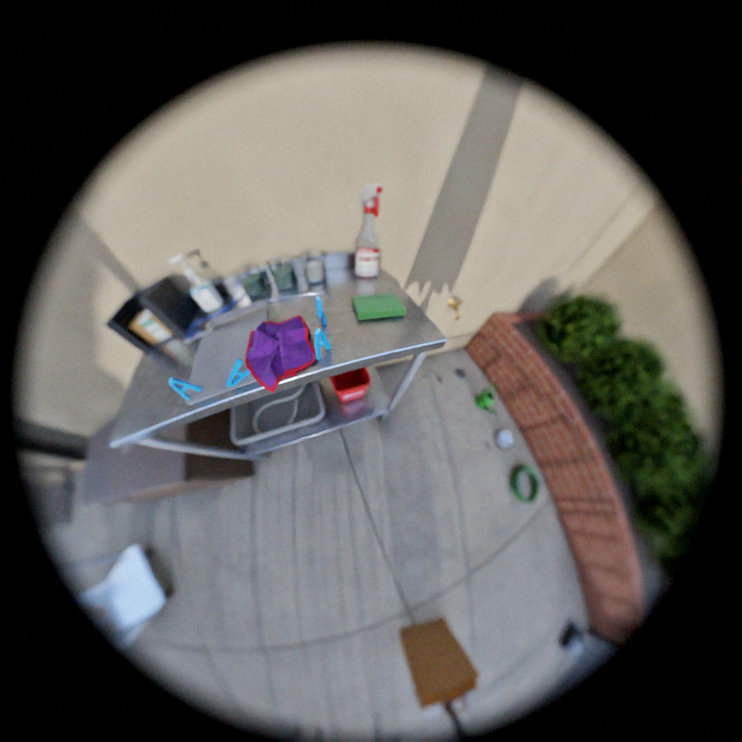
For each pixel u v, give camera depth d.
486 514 0.868
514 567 0.673
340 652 0.433
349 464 1.000
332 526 0.820
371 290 0.449
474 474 0.998
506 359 1.155
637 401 0.419
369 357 0.324
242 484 0.871
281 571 0.659
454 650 0.330
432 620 0.547
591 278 0.923
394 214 0.391
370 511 0.875
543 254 0.630
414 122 0.149
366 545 0.780
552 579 0.573
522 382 1.066
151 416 0.223
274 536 0.754
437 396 1.273
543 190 0.285
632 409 0.468
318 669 0.354
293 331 0.303
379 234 0.447
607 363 0.577
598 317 0.580
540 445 0.996
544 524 0.797
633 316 0.646
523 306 1.177
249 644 0.378
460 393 1.303
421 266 0.614
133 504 0.616
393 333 0.361
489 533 0.805
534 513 0.846
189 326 0.355
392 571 0.712
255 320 0.357
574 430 0.719
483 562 0.715
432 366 1.415
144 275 0.227
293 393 0.891
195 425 0.567
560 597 0.480
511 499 0.908
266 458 0.933
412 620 0.556
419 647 0.390
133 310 0.250
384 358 0.346
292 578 0.648
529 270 0.753
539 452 1.010
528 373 0.996
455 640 0.383
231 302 0.407
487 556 0.732
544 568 0.631
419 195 0.342
